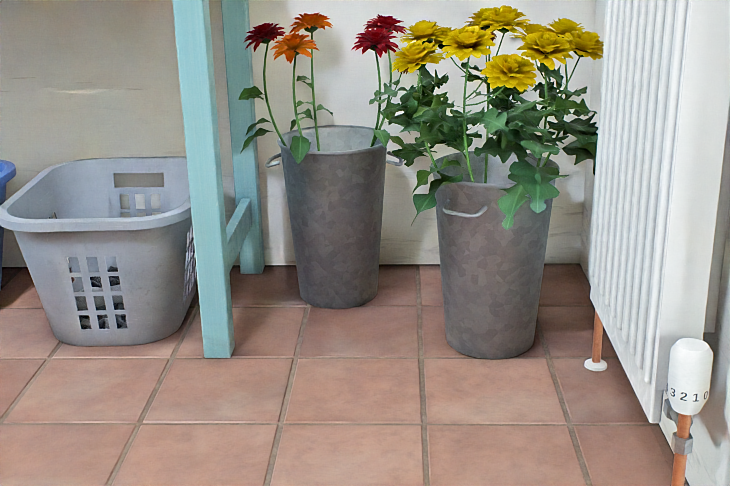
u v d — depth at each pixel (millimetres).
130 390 1617
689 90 1046
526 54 1451
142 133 2071
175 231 1711
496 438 1447
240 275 2105
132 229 1639
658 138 1120
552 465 1376
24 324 1884
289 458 1408
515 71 1431
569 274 2067
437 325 1835
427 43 1521
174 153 2084
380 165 1846
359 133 1967
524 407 1533
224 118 2052
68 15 1989
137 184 2112
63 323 1761
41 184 1895
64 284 1714
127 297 1727
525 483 1335
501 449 1418
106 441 1465
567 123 1584
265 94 1845
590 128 1610
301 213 1856
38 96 2052
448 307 1708
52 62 2025
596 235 1499
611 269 1390
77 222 1635
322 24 1888
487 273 1622
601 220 1449
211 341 1709
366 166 1812
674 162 1078
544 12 1947
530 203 1578
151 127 2065
